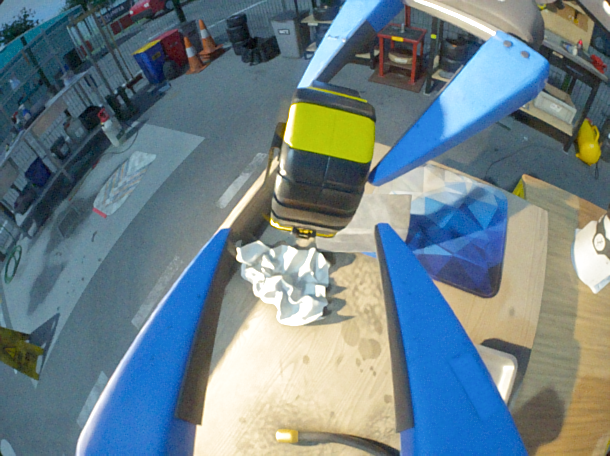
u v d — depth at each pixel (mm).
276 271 472
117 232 1731
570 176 1406
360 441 314
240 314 464
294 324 429
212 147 2025
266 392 387
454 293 424
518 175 1485
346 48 144
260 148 1920
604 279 392
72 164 2490
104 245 1690
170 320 75
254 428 356
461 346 61
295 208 126
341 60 150
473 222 485
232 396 388
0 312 1518
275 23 2359
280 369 406
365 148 114
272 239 536
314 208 127
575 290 418
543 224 452
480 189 522
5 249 1857
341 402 365
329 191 119
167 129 2321
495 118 96
